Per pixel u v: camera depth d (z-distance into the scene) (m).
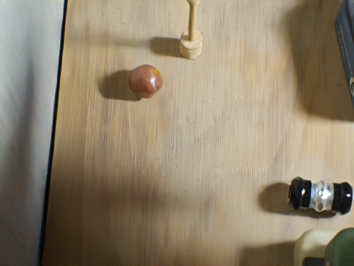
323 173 0.807
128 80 0.816
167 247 0.785
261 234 0.790
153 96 0.828
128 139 0.815
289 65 0.839
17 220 0.675
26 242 0.720
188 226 0.791
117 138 0.815
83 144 0.813
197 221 0.792
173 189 0.801
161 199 0.798
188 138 0.816
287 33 0.849
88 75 0.834
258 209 0.796
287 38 0.848
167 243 0.786
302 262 0.732
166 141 0.815
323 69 0.838
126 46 0.843
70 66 0.836
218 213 0.795
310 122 0.822
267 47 0.845
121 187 0.801
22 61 0.663
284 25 0.852
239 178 0.805
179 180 0.804
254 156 0.811
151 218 0.793
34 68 0.715
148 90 0.802
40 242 0.791
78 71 0.835
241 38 0.847
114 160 0.809
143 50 0.842
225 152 0.812
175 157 0.810
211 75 0.835
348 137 0.818
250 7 0.857
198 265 0.780
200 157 0.811
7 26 0.604
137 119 0.821
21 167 0.680
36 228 0.765
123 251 0.783
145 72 0.802
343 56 0.828
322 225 0.793
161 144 0.814
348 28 0.805
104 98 0.827
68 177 0.803
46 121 0.789
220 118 0.822
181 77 0.834
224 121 0.821
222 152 0.812
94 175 0.804
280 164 0.809
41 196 0.782
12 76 0.629
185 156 0.811
